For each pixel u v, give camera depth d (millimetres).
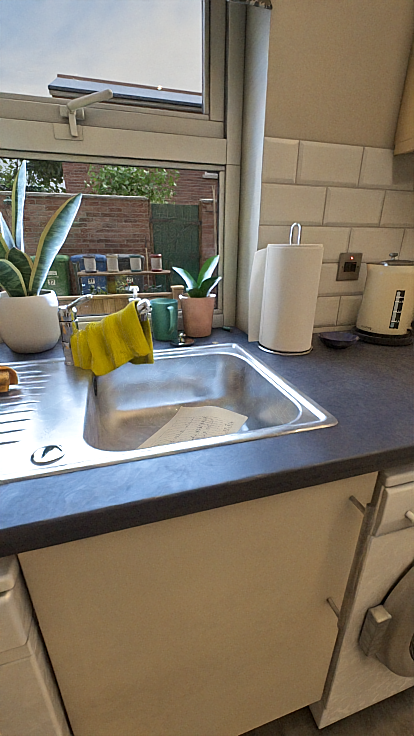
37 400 623
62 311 753
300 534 516
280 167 864
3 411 582
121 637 483
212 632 545
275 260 801
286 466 435
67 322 763
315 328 1084
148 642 506
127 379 845
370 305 952
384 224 1018
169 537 436
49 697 457
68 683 486
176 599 487
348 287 1063
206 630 538
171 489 394
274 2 737
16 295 815
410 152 957
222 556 481
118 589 444
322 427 527
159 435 794
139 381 856
